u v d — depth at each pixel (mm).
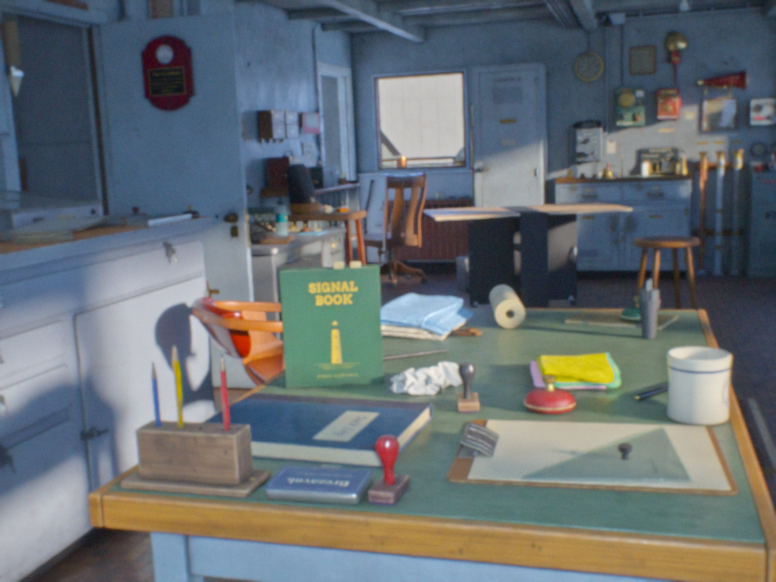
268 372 3312
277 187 6610
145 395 3136
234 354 3100
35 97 4872
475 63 8284
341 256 5786
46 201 3487
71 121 4834
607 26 7906
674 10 7719
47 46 4798
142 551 2808
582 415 1232
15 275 2504
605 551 855
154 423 1050
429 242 8543
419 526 906
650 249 7713
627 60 7906
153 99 4543
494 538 885
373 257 8879
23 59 4853
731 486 953
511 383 1411
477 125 7882
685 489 951
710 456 1041
